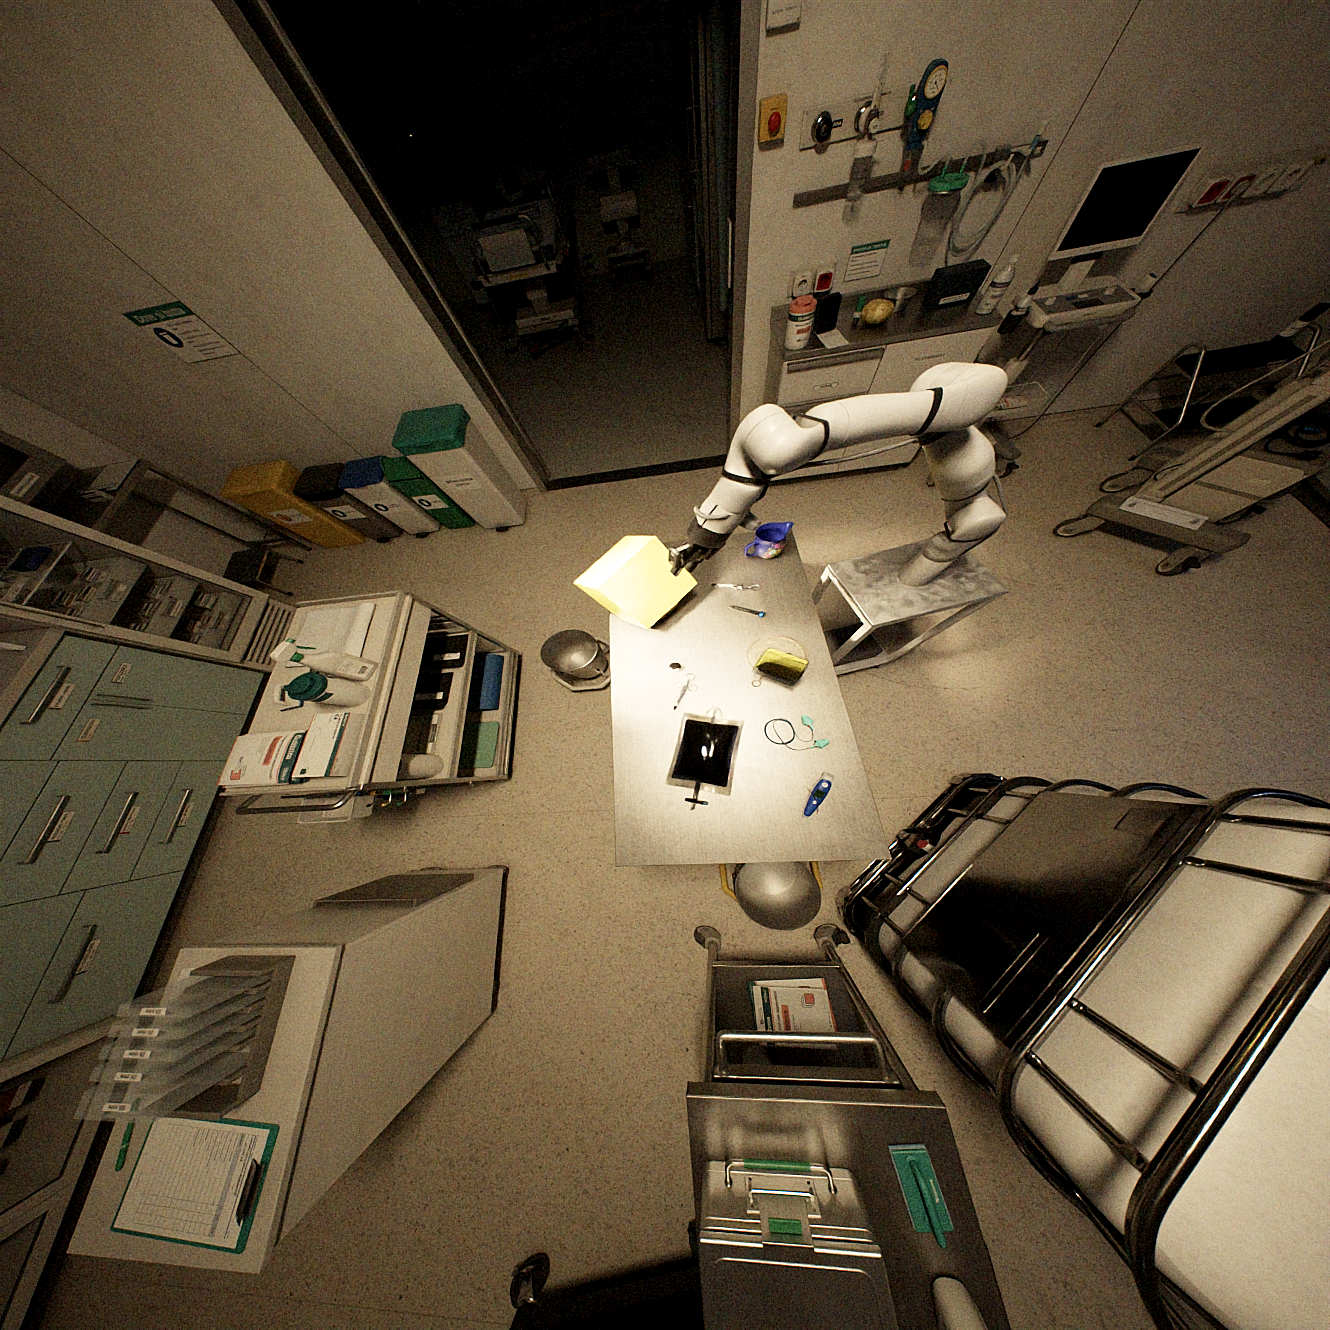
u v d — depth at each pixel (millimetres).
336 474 2322
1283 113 1266
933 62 1091
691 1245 1156
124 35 1030
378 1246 1304
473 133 3195
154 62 1070
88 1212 773
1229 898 640
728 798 932
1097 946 692
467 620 2389
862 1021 1372
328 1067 871
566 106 3090
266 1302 1286
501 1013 1528
